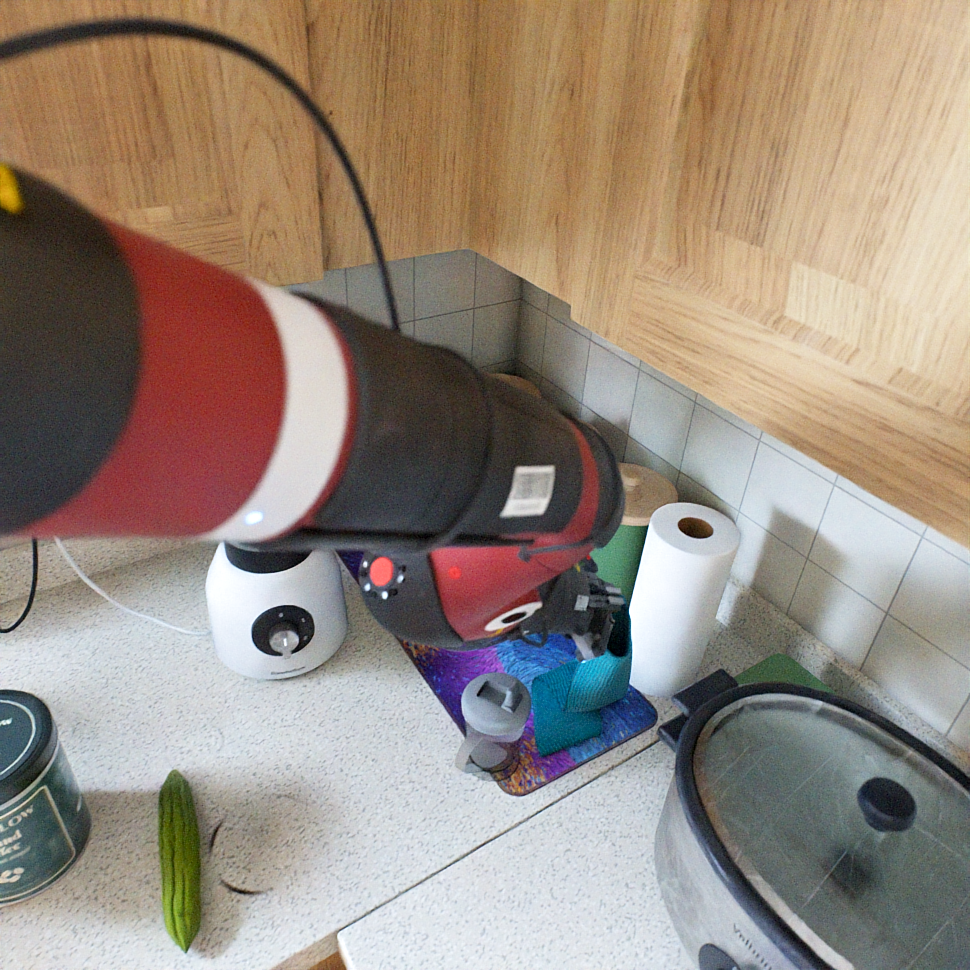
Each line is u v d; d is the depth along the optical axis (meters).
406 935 0.725
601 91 0.583
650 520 0.896
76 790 0.758
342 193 0.727
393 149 0.733
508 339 1.324
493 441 0.325
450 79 0.729
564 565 0.501
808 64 0.446
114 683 0.944
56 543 1.043
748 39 0.473
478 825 0.819
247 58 0.225
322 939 0.720
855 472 0.494
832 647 0.954
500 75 0.711
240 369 0.217
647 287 0.600
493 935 0.729
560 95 0.653
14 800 0.669
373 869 0.774
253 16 0.595
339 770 0.863
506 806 0.838
